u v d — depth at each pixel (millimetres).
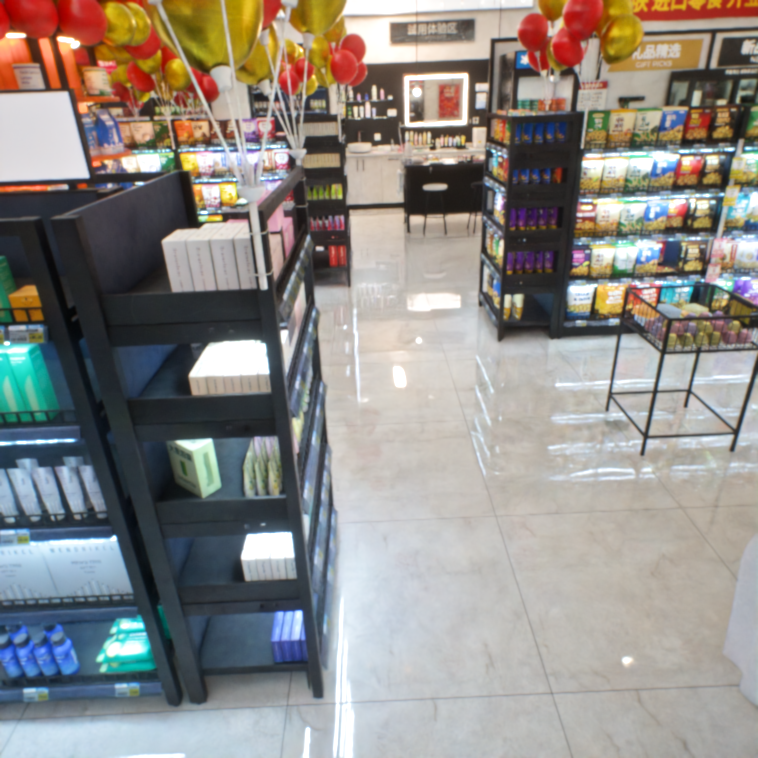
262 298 1137
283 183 1396
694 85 5256
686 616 1928
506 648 1841
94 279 1125
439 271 5796
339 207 5081
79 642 1781
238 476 1549
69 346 1173
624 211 3751
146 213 1478
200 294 1143
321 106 8532
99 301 1142
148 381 1443
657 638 1855
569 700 1678
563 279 3900
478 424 3090
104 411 1339
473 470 2715
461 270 5799
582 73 5570
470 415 3179
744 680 1643
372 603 2023
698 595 2005
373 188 8958
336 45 5060
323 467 2047
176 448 1450
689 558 2163
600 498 2496
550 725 1614
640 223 3781
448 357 3892
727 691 1687
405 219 8038
